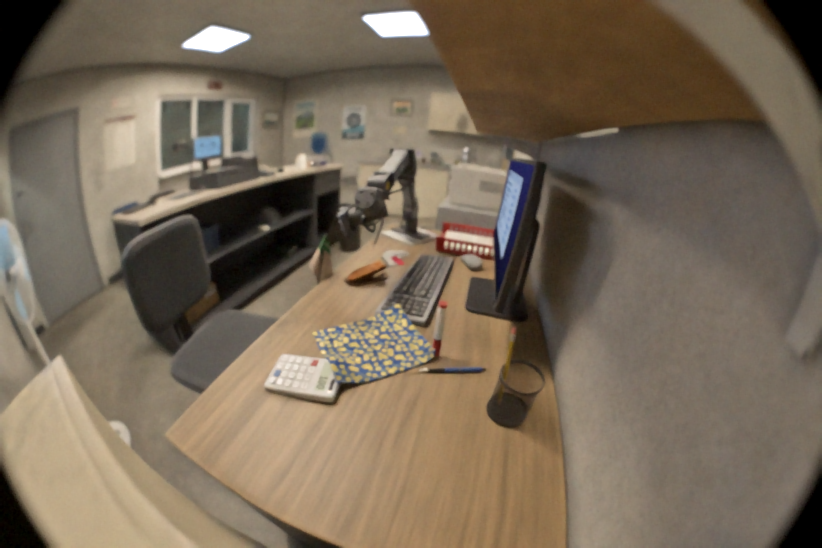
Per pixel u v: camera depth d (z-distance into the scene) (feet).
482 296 2.729
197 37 4.485
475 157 12.232
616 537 0.506
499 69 0.761
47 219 2.911
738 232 0.381
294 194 8.462
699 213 0.567
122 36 2.192
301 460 1.148
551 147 2.838
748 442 0.208
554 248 2.447
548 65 0.603
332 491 1.027
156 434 2.722
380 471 1.162
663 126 0.721
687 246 0.639
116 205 5.868
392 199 13.016
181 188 8.917
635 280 0.997
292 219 7.562
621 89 0.566
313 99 13.203
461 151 12.900
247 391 1.474
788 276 0.191
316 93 12.999
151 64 4.822
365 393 1.619
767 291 0.264
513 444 1.326
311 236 9.004
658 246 0.831
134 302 1.945
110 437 0.361
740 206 0.363
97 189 4.817
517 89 0.979
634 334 0.933
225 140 10.705
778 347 0.202
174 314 2.572
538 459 1.223
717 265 0.478
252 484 0.957
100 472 0.192
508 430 1.415
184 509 0.448
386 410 1.519
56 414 0.205
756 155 0.257
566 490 1.035
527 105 1.258
